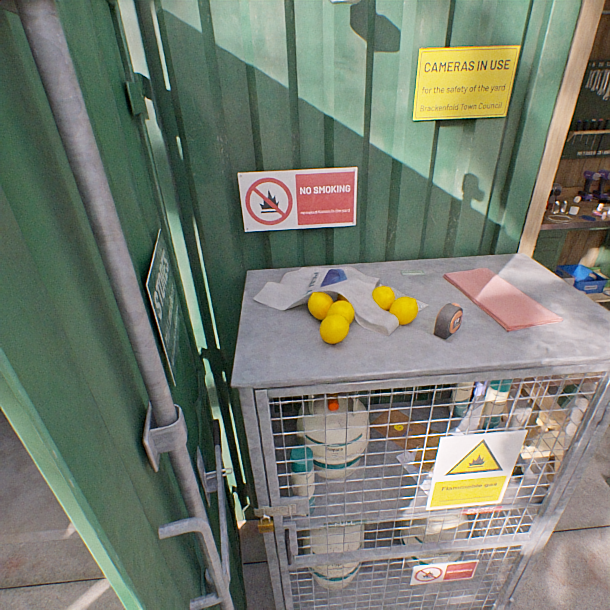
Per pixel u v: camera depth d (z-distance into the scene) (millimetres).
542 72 1010
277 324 936
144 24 918
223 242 1184
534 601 1608
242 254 1237
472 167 1129
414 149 1089
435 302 1004
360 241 1225
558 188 3340
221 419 1562
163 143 1026
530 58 1020
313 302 913
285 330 913
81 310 364
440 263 1214
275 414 1509
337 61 966
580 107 3184
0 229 221
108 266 384
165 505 560
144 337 433
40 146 332
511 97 1054
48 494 2104
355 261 1254
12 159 285
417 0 915
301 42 961
